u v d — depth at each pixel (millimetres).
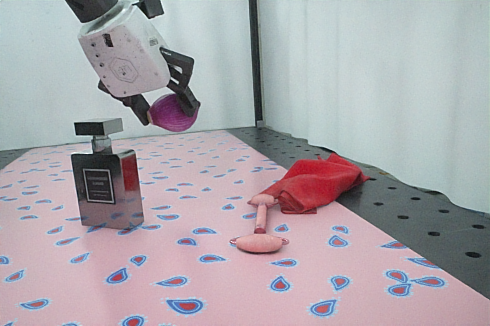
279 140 1012
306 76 947
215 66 1234
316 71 870
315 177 545
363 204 521
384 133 659
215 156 868
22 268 402
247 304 315
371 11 651
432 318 284
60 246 449
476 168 467
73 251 434
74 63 1145
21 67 1121
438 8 505
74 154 484
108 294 343
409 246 397
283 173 693
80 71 1152
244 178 678
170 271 376
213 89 1248
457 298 305
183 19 1192
